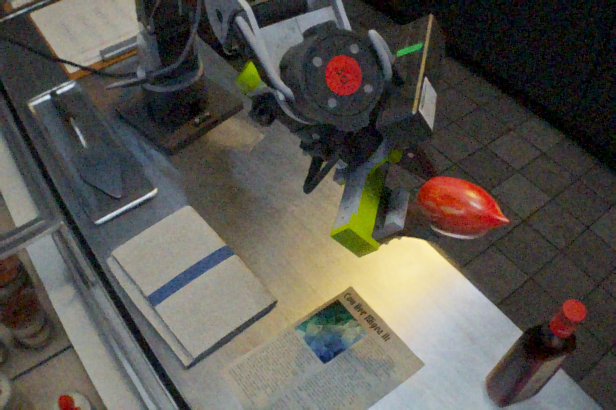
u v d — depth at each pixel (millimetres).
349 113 356
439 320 606
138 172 738
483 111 2042
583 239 1665
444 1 2056
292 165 754
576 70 1722
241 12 358
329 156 434
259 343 589
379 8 2502
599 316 1491
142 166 753
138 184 727
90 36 959
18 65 917
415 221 448
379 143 436
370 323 604
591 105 1740
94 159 751
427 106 359
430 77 377
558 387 553
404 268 650
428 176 516
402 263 654
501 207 1746
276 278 641
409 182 1810
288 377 564
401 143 364
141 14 631
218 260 640
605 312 1498
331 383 560
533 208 1743
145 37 674
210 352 582
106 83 874
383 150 428
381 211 432
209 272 630
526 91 1954
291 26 372
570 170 1854
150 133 772
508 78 1995
